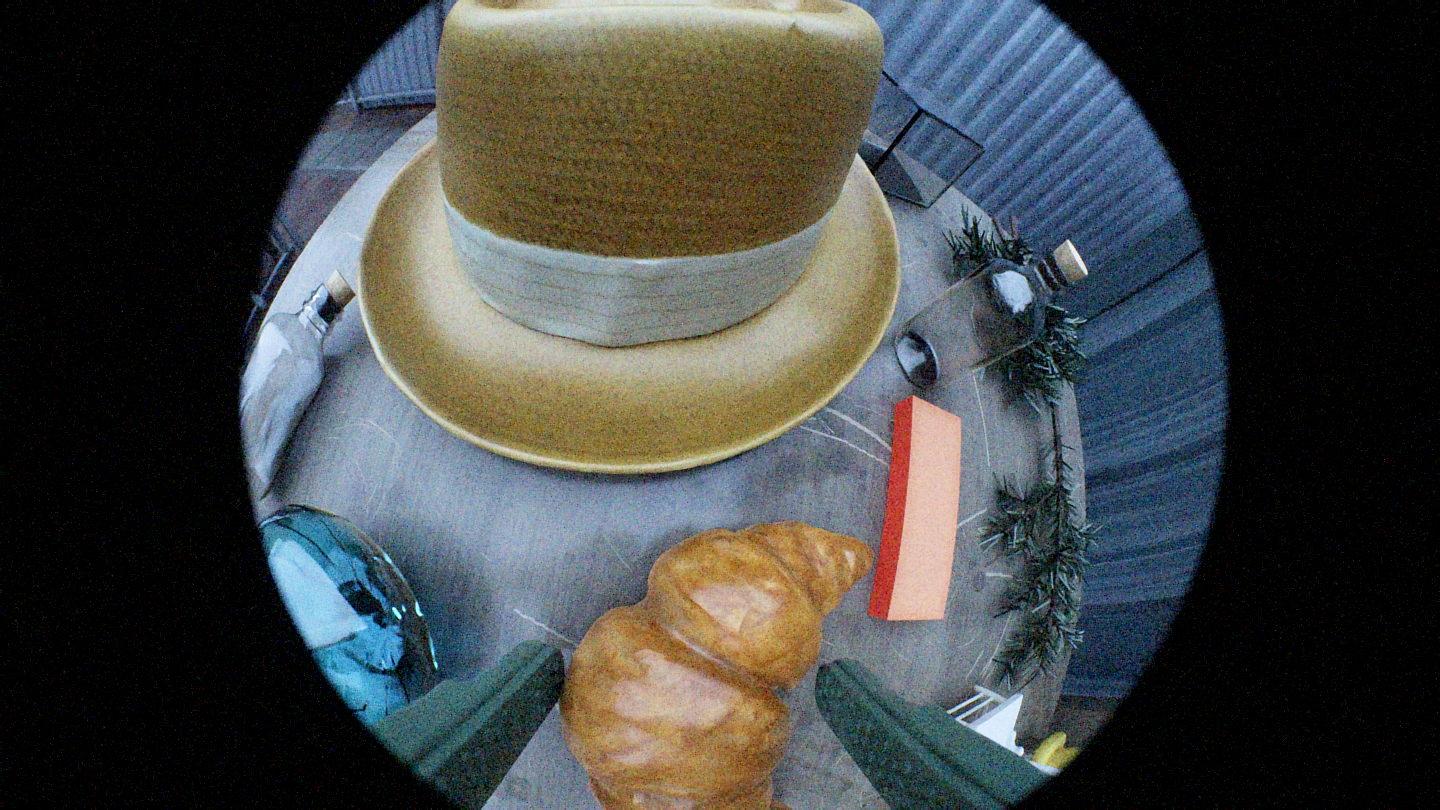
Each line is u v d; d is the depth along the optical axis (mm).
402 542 78
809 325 152
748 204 83
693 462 102
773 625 67
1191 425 178
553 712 77
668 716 51
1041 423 208
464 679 70
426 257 107
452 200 74
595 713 51
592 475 110
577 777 67
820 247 173
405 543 79
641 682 55
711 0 55
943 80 805
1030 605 152
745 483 125
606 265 87
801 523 105
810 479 133
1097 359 368
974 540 151
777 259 114
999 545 145
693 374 129
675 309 112
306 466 66
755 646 64
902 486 134
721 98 54
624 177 64
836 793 87
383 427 87
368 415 85
